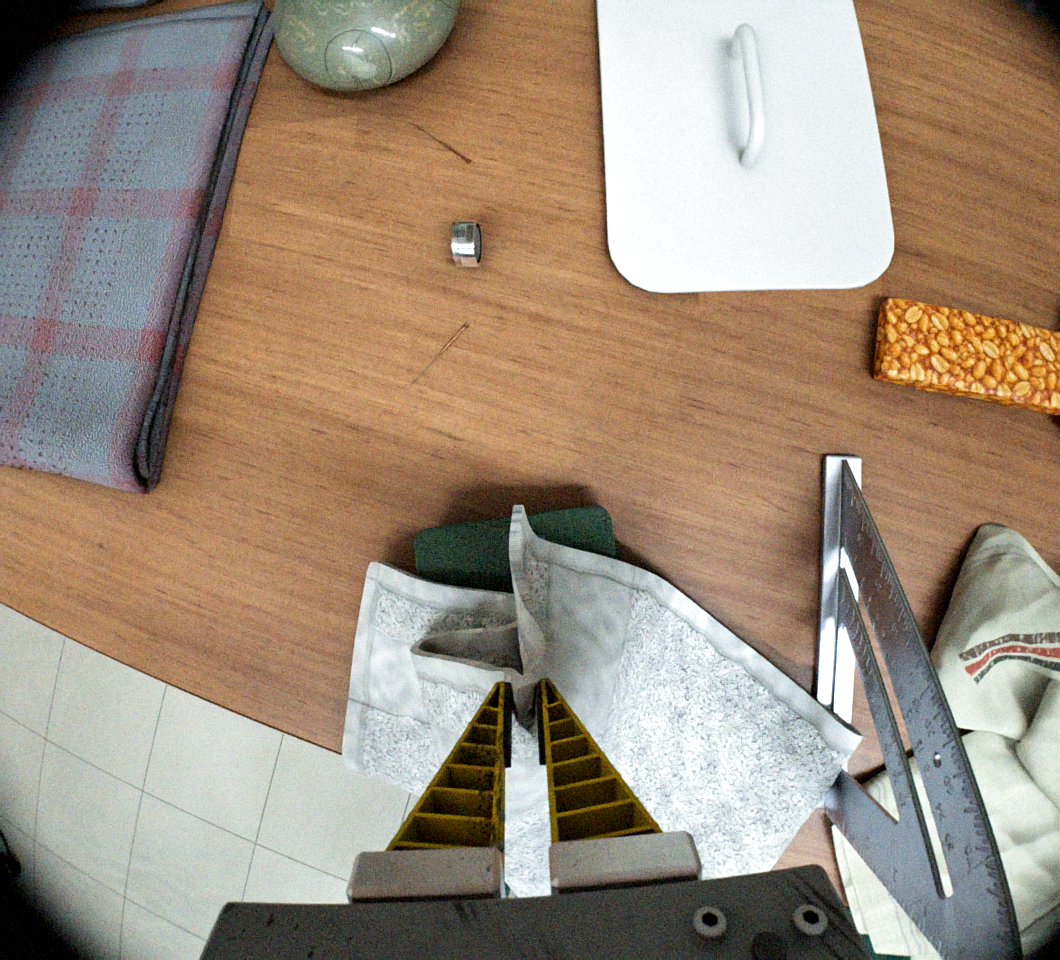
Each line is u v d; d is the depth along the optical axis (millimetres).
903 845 204
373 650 288
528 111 324
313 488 315
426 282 320
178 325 320
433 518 310
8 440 300
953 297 302
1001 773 270
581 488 306
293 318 323
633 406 308
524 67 326
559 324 314
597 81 323
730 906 101
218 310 326
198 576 315
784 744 278
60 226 320
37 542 323
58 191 322
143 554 318
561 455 308
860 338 304
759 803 276
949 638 272
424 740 287
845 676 287
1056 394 281
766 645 295
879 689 239
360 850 1177
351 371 318
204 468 320
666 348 309
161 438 317
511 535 228
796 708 280
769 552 298
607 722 247
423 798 143
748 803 278
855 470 294
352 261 323
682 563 301
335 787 1190
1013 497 293
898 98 312
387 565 286
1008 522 292
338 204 326
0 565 324
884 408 300
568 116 322
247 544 315
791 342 306
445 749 241
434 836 138
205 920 1184
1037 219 302
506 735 173
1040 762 252
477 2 332
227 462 319
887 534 295
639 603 264
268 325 323
